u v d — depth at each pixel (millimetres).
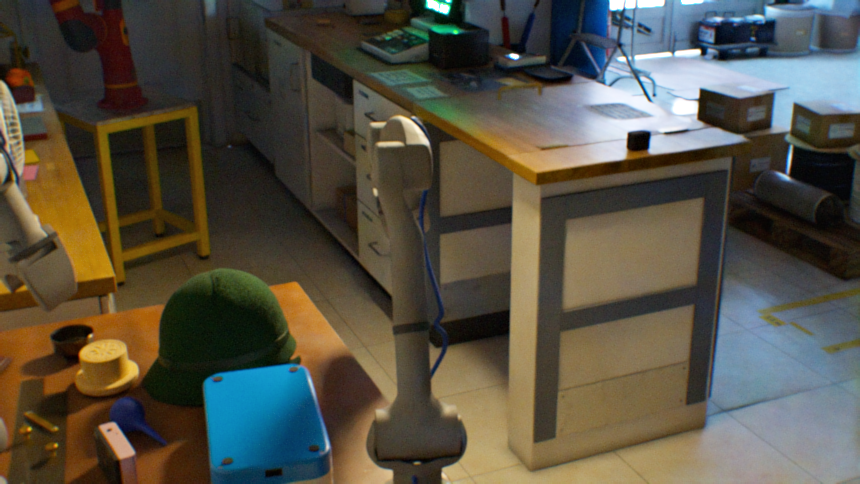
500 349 3740
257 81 5631
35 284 1645
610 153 2812
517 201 2836
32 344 1820
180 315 1612
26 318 2066
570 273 2836
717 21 8445
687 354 3105
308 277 4374
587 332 2927
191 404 1612
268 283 4317
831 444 3135
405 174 1354
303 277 4372
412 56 3964
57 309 2085
